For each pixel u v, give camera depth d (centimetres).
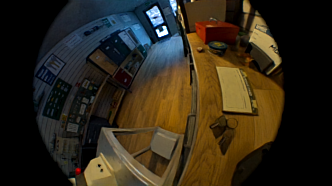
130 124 120.9
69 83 57.5
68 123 42.1
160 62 184.0
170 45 223.1
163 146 56.0
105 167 9.6
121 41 137.6
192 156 7.8
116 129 32.4
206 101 12.4
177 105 98.9
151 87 146.7
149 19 210.1
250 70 7.2
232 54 12.6
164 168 52.0
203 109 11.9
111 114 133.0
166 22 214.0
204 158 6.4
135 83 188.5
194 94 55.2
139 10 163.0
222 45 13.0
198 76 16.4
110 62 122.4
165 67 160.6
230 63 12.2
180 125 81.0
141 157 73.4
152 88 143.6
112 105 144.0
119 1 58.9
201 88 14.4
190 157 7.8
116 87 170.4
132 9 143.5
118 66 145.8
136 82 188.5
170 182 6.6
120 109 162.9
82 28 48.7
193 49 23.4
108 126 104.1
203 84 14.6
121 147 18.1
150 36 308.9
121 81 159.0
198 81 15.8
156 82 147.4
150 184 5.6
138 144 89.8
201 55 19.6
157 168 54.7
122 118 141.2
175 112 94.6
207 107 11.7
